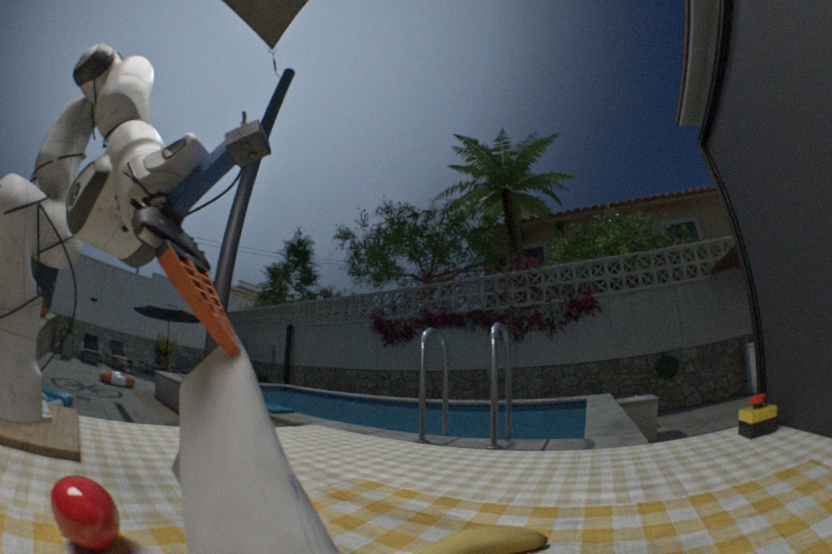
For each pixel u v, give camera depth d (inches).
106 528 3.64
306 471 18.78
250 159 11.92
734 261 141.87
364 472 20.12
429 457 25.23
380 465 22.26
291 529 5.46
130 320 347.52
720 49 12.02
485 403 174.94
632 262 188.18
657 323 168.72
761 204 14.65
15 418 5.51
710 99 17.09
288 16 42.94
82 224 8.84
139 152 9.70
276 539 5.13
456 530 11.17
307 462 21.03
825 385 6.64
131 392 146.03
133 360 332.77
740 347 130.12
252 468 6.43
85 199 8.62
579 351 191.29
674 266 172.26
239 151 11.24
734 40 10.14
